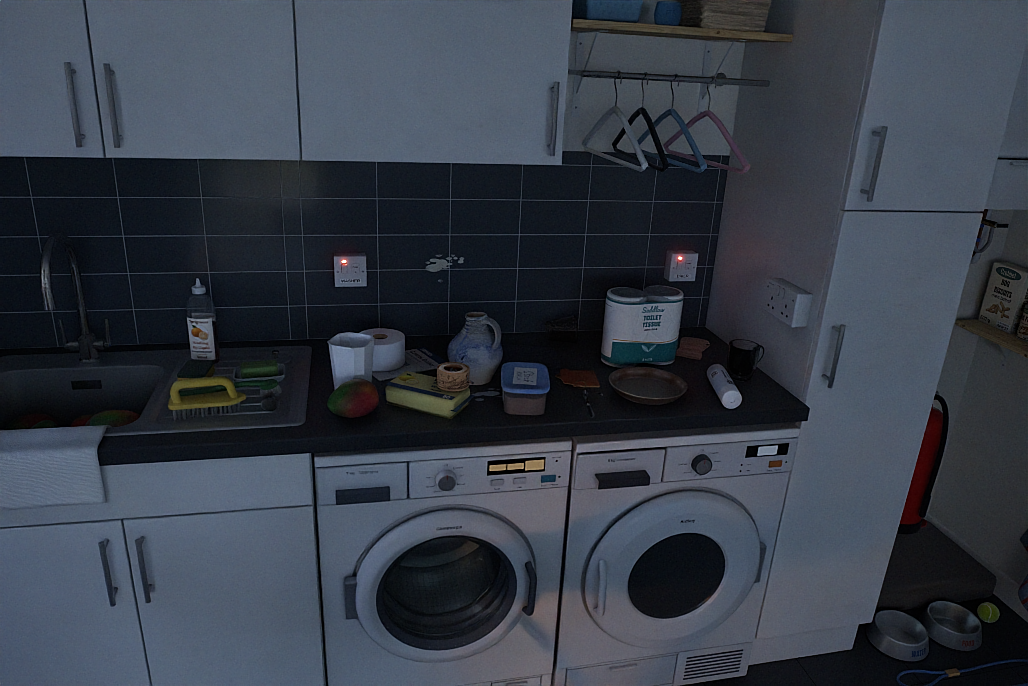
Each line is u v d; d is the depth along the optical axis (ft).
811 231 6.282
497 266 7.439
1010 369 8.740
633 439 6.165
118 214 6.492
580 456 6.095
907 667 7.822
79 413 6.473
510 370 6.219
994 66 5.696
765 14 6.354
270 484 5.613
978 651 8.083
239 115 5.443
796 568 7.156
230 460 5.472
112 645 5.810
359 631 6.325
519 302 7.630
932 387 6.719
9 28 4.930
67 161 6.253
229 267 6.866
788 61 6.512
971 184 6.035
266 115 5.483
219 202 6.644
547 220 7.382
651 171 7.437
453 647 6.447
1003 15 5.559
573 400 6.286
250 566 5.828
